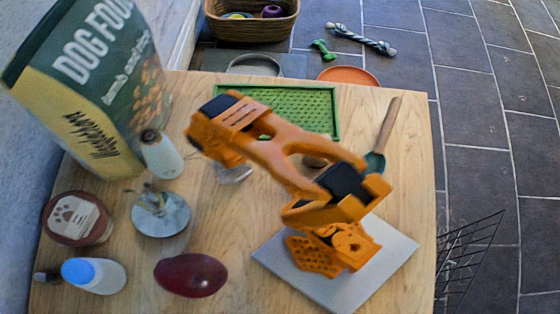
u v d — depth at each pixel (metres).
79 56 0.383
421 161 0.643
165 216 0.574
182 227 0.570
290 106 0.671
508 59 1.578
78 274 0.430
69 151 0.514
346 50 1.528
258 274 0.549
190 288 0.478
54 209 0.516
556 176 1.325
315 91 0.685
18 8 0.435
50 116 0.387
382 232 0.571
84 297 0.515
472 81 1.500
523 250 1.190
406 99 0.698
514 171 1.327
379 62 1.509
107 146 0.483
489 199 1.271
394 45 1.557
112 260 0.545
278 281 0.546
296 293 0.539
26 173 0.549
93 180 0.599
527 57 1.598
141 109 0.521
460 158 1.337
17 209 0.528
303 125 0.653
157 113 0.589
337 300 0.523
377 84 1.434
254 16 1.582
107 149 0.491
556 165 1.347
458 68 1.528
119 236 0.562
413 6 1.686
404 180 0.626
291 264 0.544
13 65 0.306
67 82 0.373
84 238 0.500
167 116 0.640
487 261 1.172
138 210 0.577
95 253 0.547
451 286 1.132
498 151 1.359
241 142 0.371
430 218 0.599
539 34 1.693
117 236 0.562
